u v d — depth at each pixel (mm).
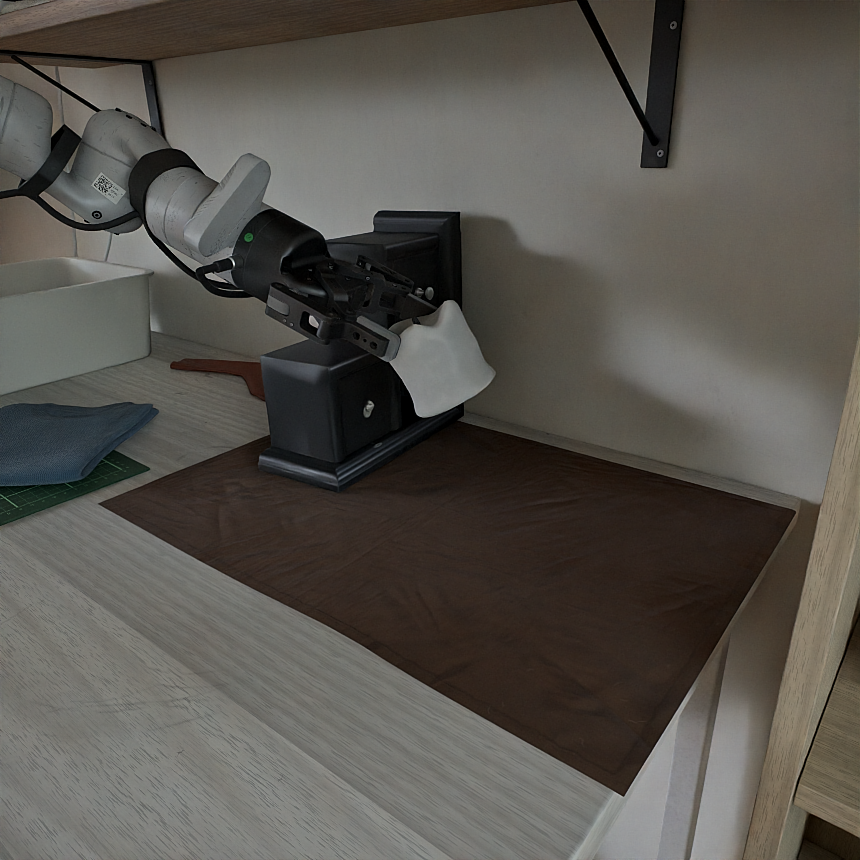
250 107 927
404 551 567
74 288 960
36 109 574
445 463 719
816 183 559
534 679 431
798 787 408
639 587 516
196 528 607
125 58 984
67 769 377
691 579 524
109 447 747
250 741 392
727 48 567
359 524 608
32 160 582
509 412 821
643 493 651
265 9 636
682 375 677
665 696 416
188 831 342
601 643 460
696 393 674
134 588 529
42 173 587
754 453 658
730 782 793
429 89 750
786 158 566
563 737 389
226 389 949
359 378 682
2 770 377
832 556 348
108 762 381
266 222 572
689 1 574
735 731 767
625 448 741
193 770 375
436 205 792
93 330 1009
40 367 966
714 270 628
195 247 535
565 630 473
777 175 574
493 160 730
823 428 613
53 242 1389
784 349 613
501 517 615
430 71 743
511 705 412
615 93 633
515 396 808
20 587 533
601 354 723
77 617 498
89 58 952
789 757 399
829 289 577
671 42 585
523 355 783
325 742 390
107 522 621
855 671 490
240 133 955
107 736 397
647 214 649
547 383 776
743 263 611
